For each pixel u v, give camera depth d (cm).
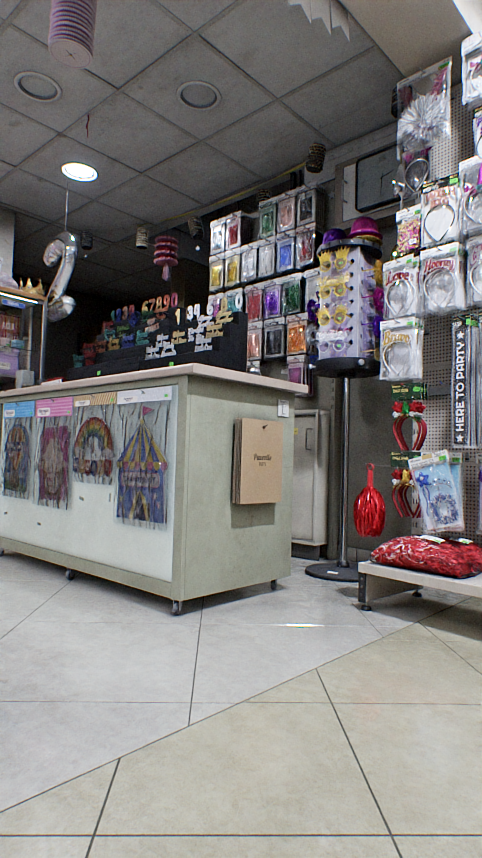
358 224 271.9
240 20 240.8
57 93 291.9
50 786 92.8
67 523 248.8
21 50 262.0
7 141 339.6
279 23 241.8
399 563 200.7
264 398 226.7
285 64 266.6
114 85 285.6
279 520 232.8
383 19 198.9
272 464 221.7
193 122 314.6
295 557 317.5
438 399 228.8
